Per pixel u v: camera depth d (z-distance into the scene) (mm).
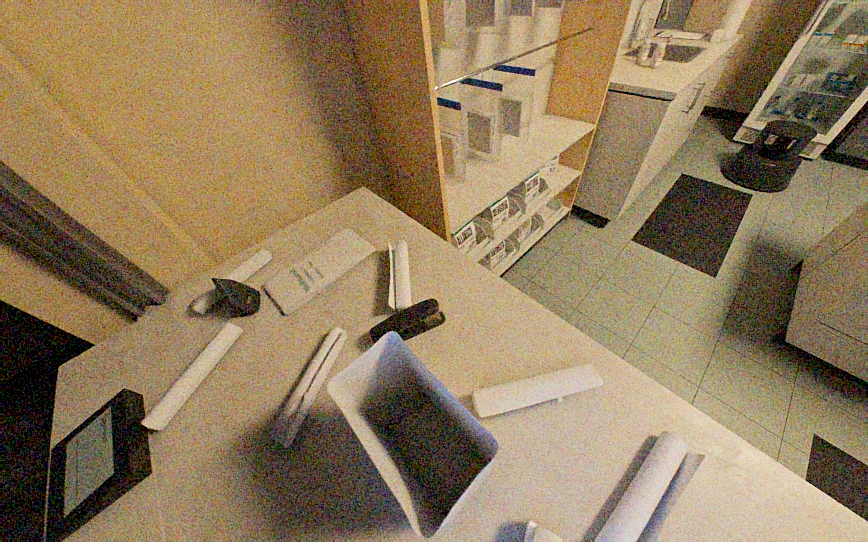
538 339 514
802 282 1369
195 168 681
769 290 1499
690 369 1267
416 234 746
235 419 462
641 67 1552
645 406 421
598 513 344
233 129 697
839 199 1931
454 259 671
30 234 468
